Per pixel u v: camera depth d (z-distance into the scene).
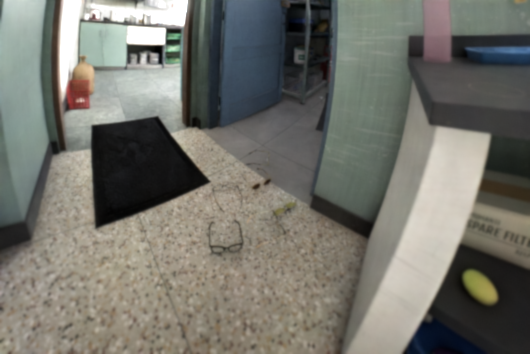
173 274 0.230
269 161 0.891
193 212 0.491
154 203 0.498
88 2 2.608
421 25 0.420
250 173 0.784
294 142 1.090
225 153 0.969
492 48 0.232
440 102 0.130
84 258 0.200
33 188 0.300
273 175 0.762
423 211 0.108
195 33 1.392
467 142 0.105
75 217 0.313
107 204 0.416
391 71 0.470
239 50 1.505
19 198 0.215
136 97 1.653
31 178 0.311
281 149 1.015
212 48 1.364
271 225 0.439
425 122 0.190
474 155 0.094
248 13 1.624
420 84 0.216
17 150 0.286
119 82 1.968
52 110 0.631
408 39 0.439
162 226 0.395
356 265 0.229
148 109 1.448
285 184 0.683
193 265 0.267
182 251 0.309
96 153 0.708
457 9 0.337
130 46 3.103
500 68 0.164
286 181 0.706
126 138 0.935
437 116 0.127
